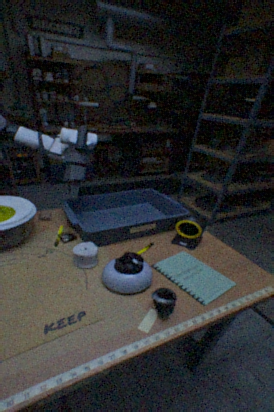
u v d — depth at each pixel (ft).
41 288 2.010
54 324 1.707
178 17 10.518
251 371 3.784
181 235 2.712
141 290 2.020
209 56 12.146
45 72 9.058
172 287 2.140
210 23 11.245
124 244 2.713
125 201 3.539
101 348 1.581
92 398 3.315
